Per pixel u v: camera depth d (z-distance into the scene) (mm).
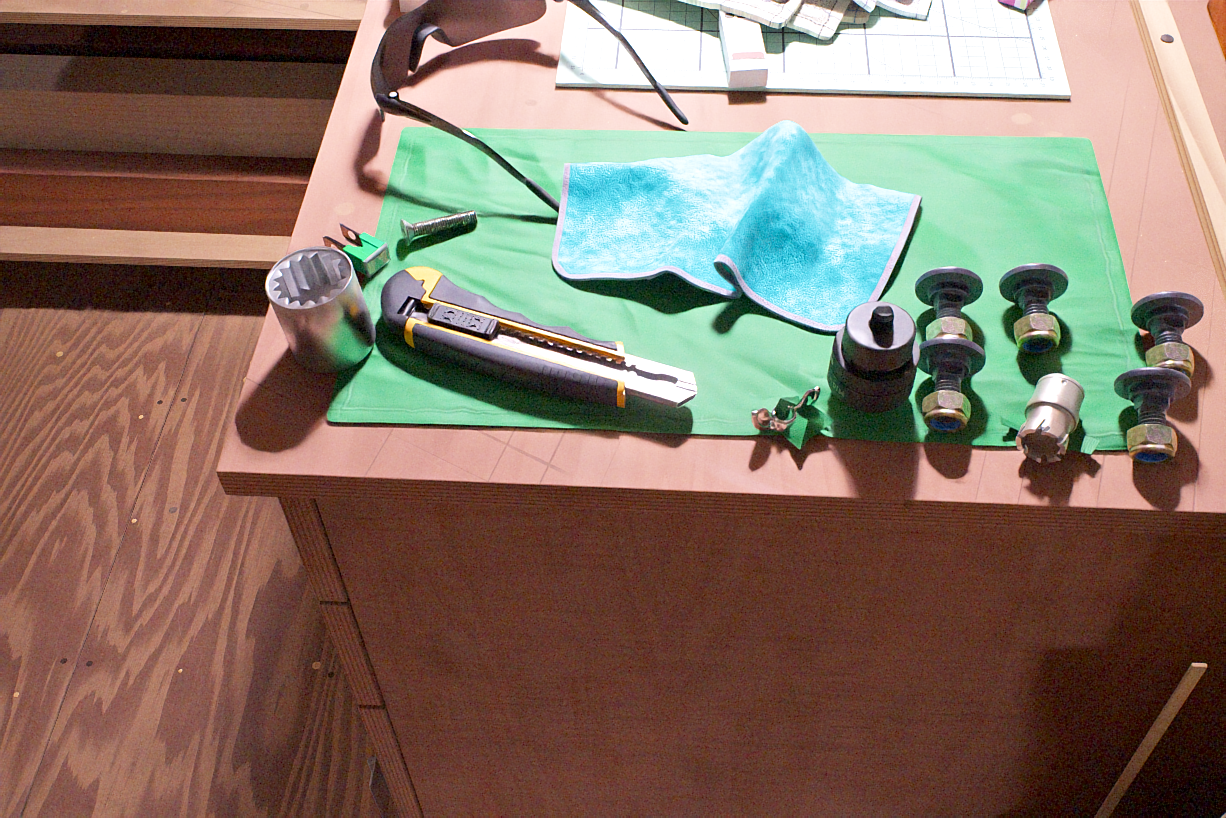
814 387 618
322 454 600
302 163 1762
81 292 1937
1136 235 683
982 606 671
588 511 627
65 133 1765
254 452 602
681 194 681
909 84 761
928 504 579
